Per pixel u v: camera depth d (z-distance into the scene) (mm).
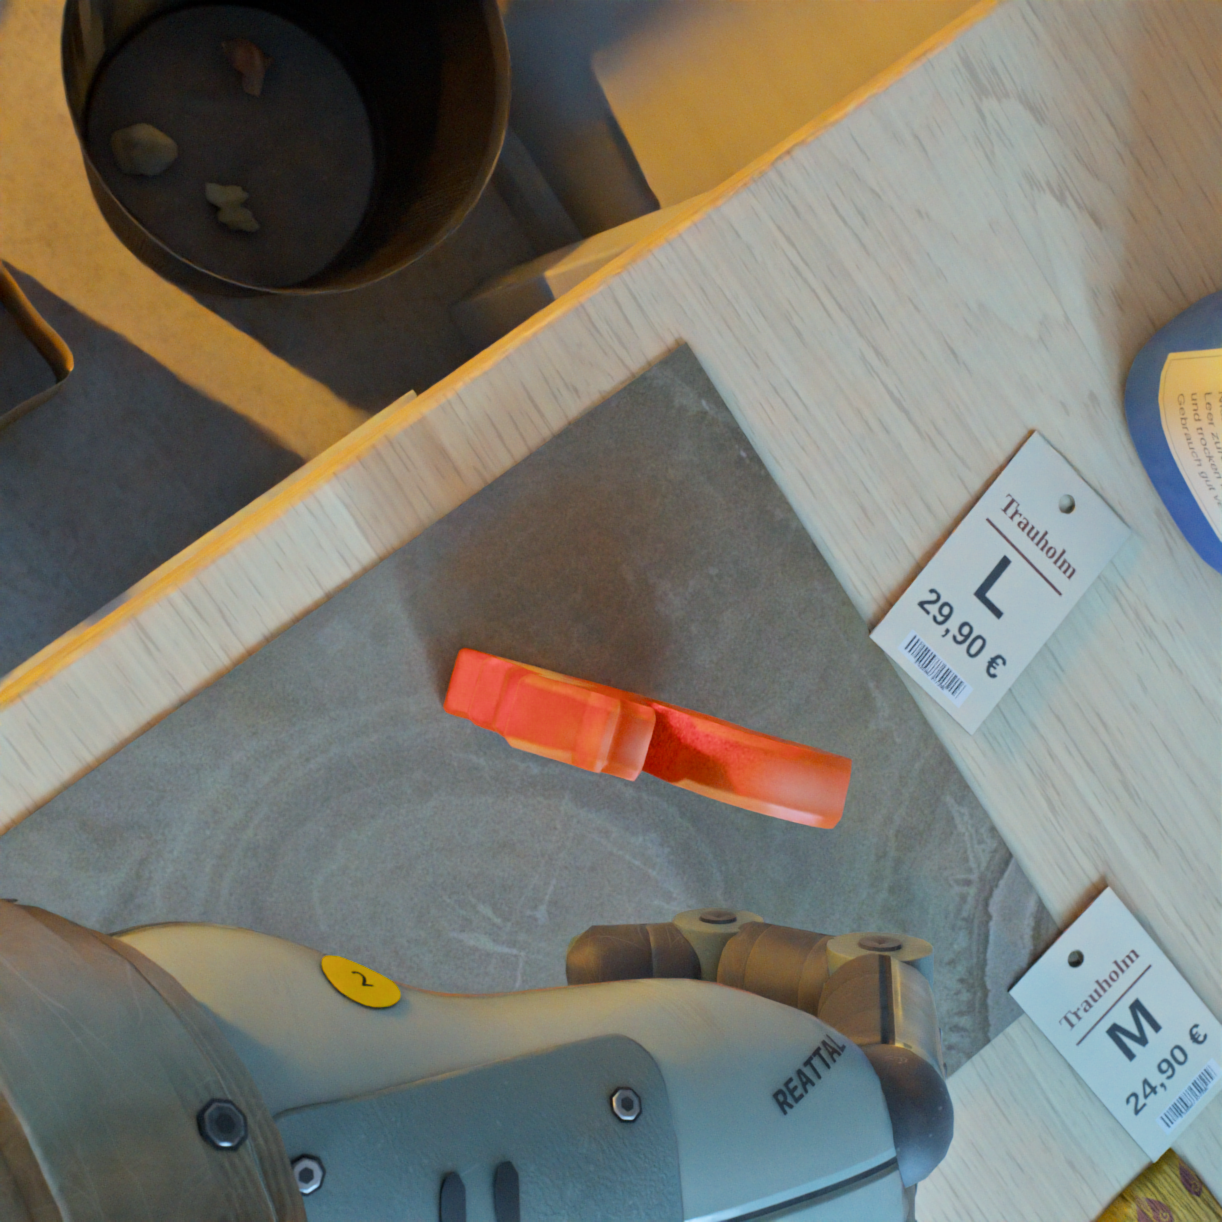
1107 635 571
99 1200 124
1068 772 571
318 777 499
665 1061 176
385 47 1169
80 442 1221
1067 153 553
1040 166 551
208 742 489
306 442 1265
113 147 1200
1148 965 583
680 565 525
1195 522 560
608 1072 172
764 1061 182
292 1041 159
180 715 486
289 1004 161
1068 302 557
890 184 537
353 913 505
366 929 506
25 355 1206
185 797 488
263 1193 137
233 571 489
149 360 1230
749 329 527
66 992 134
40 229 1202
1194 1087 593
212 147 1226
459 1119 162
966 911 562
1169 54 561
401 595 502
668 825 530
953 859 559
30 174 1198
